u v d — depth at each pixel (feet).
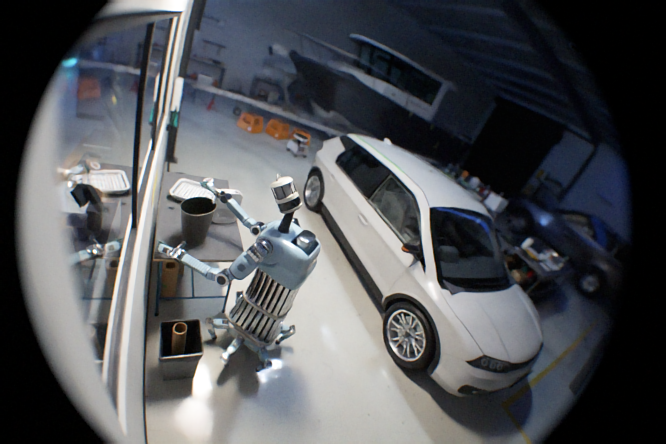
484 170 47.006
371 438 6.457
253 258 4.892
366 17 30.257
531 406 9.116
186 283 8.182
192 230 5.883
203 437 5.157
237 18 25.827
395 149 12.934
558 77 20.342
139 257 4.040
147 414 5.042
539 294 16.337
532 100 37.378
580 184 33.970
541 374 10.937
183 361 5.374
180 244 5.513
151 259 8.247
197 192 7.659
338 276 11.331
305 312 9.115
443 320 7.383
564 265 16.839
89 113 13.588
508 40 22.651
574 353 13.469
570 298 20.305
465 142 31.040
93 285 4.468
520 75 30.468
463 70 39.816
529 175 40.164
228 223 7.380
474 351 6.757
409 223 14.533
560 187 36.074
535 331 8.388
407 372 8.635
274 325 6.216
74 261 3.281
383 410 7.232
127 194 3.719
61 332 0.799
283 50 21.656
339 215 12.342
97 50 11.869
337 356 8.185
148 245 6.281
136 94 3.011
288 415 6.244
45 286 0.675
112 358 2.521
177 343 5.491
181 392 5.715
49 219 0.698
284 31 28.283
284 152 21.019
